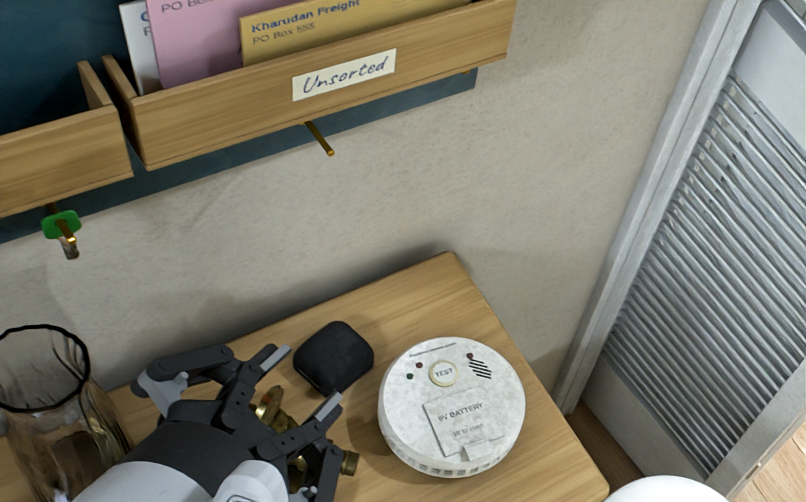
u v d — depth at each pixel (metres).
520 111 1.015
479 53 0.808
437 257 1.104
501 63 0.931
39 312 0.821
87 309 0.855
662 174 1.318
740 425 1.633
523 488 1.031
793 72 1.164
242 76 0.673
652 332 1.678
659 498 1.477
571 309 1.543
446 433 0.982
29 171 0.629
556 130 1.088
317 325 1.027
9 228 0.713
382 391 0.982
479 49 0.804
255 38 0.670
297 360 0.984
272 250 0.948
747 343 1.543
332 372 0.981
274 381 0.989
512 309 1.405
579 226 1.320
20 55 0.609
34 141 0.613
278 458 0.649
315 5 0.679
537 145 1.089
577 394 1.893
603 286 1.507
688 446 1.783
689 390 1.685
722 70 1.194
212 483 0.570
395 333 1.052
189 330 0.971
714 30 1.086
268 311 1.029
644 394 1.796
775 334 1.457
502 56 0.830
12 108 0.635
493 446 0.996
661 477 1.498
